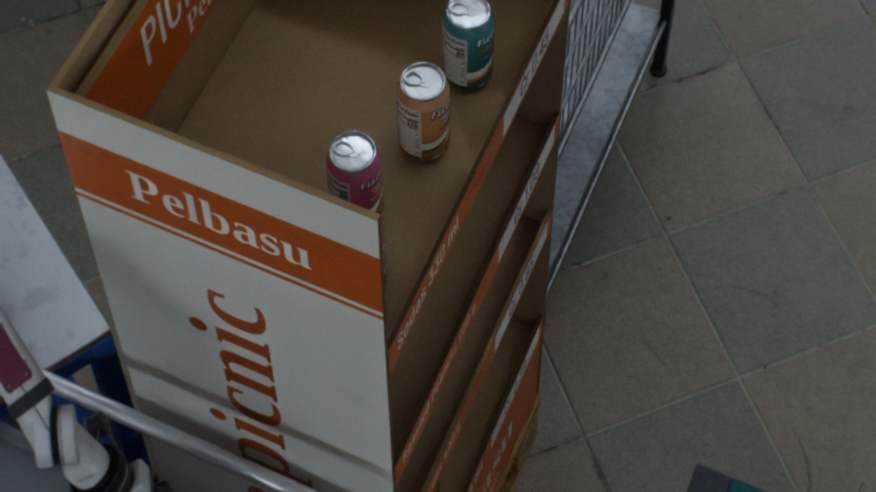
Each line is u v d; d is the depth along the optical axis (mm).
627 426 3083
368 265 1689
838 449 3054
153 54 1860
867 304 3225
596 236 3317
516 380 2690
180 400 2146
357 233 1653
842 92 3515
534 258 2503
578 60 2672
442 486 2618
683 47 3586
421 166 2008
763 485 3015
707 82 3532
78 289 2263
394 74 2087
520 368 2691
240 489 2280
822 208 3353
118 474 1804
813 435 3070
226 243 1785
